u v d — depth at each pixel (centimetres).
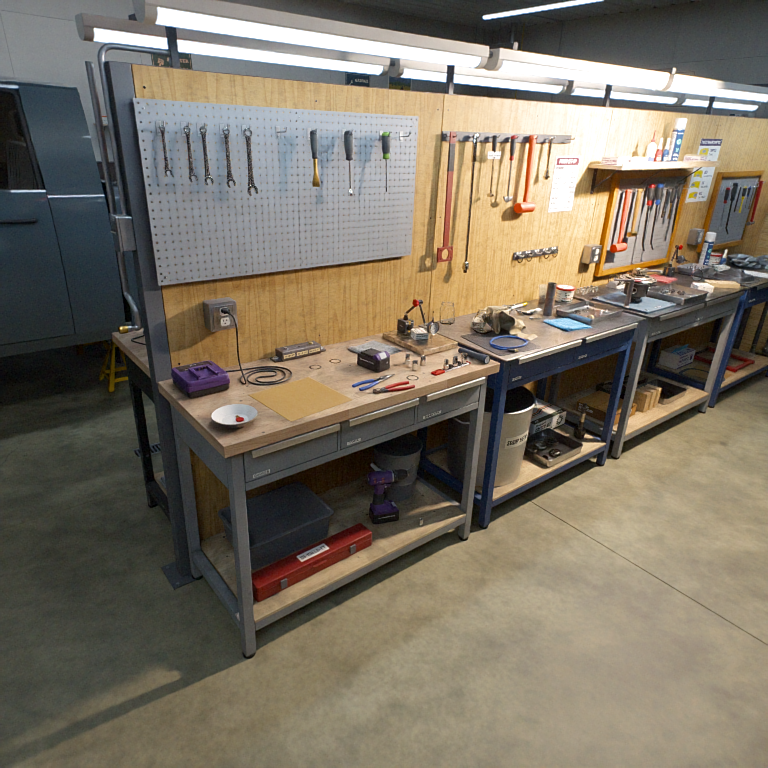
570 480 322.9
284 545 230.8
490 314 276.5
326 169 218.2
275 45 220.9
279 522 253.5
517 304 319.6
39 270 317.4
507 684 202.4
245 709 190.5
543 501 303.4
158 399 210.3
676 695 201.7
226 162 191.2
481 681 203.1
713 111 699.8
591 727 189.5
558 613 233.0
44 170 311.6
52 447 336.0
